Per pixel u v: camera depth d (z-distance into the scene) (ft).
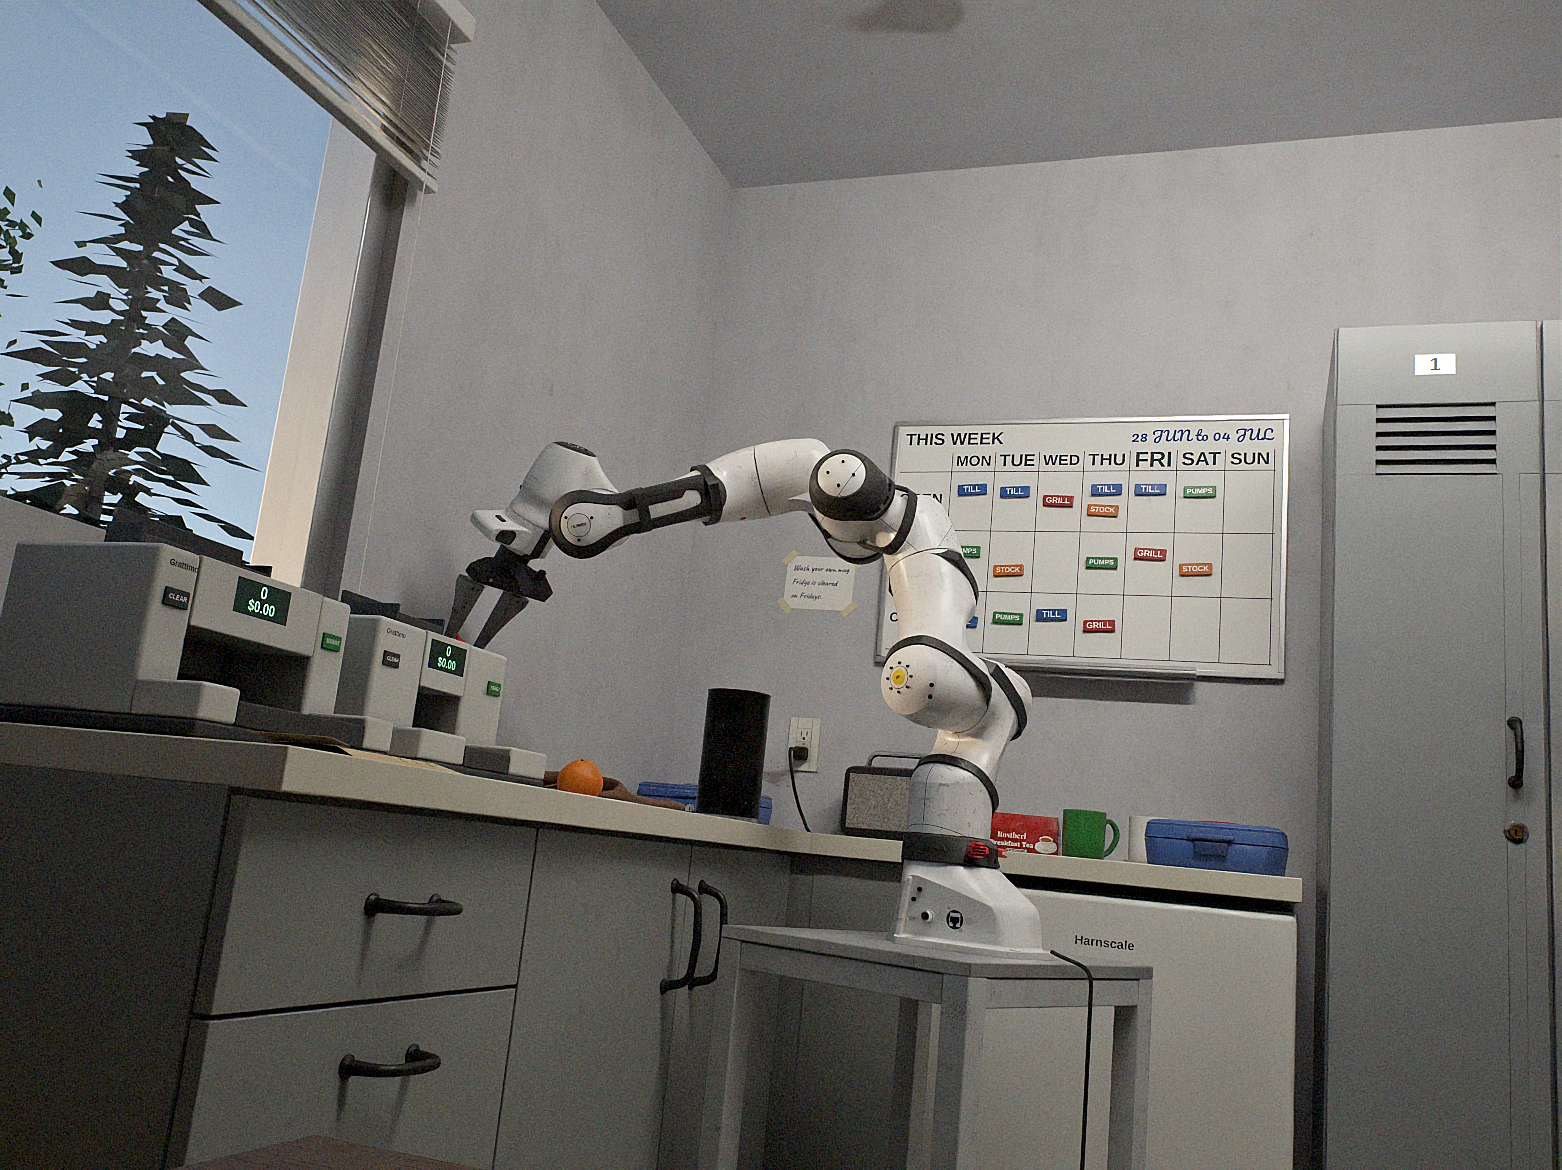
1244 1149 6.294
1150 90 8.903
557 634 8.276
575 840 4.960
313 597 4.448
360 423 6.507
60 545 3.965
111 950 3.387
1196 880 6.607
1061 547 9.174
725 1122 5.421
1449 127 8.975
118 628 3.815
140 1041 3.295
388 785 3.731
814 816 9.373
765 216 10.619
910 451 9.707
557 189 8.152
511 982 4.558
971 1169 4.709
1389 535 7.084
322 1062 3.644
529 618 7.957
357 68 6.143
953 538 6.151
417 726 5.333
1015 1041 6.745
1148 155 9.650
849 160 10.171
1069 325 9.560
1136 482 9.102
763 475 6.418
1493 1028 6.425
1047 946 6.797
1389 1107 6.495
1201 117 9.150
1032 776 8.931
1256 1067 6.355
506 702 7.737
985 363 9.710
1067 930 6.782
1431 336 7.241
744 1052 5.526
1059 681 9.013
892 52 8.773
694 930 5.711
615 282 8.897
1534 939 6.451
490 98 7.437
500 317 7.584
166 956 3.326
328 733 4.161
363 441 6.476
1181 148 9.553
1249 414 8.990
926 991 4.894
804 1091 7.081
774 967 5.405
